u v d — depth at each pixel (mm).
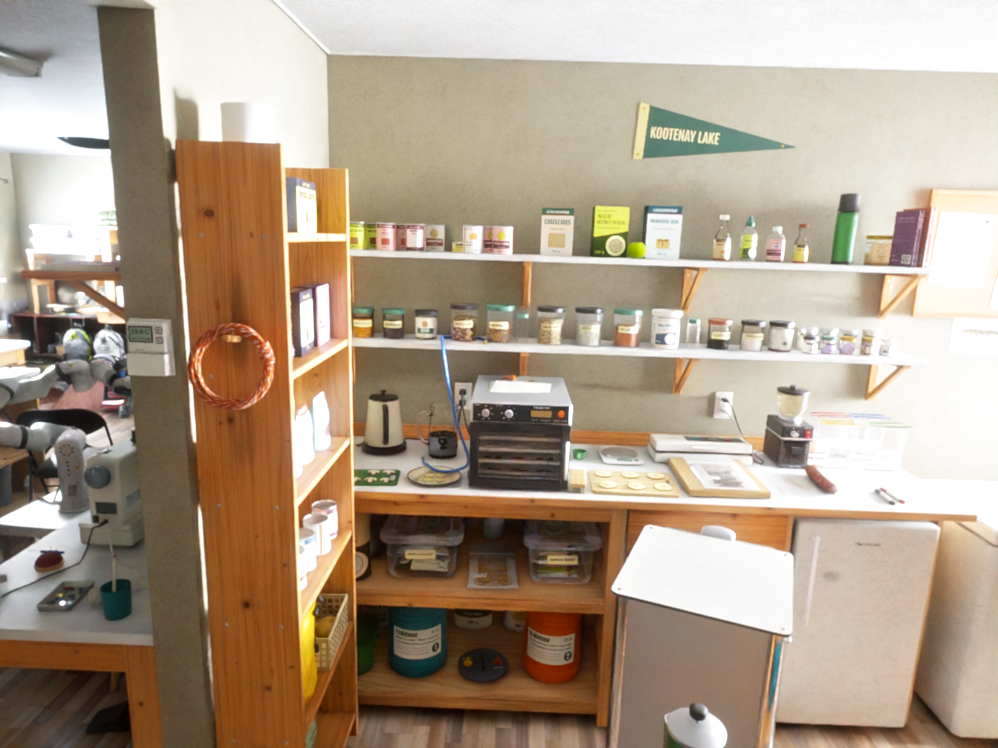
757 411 2747
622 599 1687
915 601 2286
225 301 1466
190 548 1578
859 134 2511
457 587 2352
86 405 4461
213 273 1453
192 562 1585
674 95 2497
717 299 2654
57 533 2175
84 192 6498
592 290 2658
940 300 2624
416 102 2523
